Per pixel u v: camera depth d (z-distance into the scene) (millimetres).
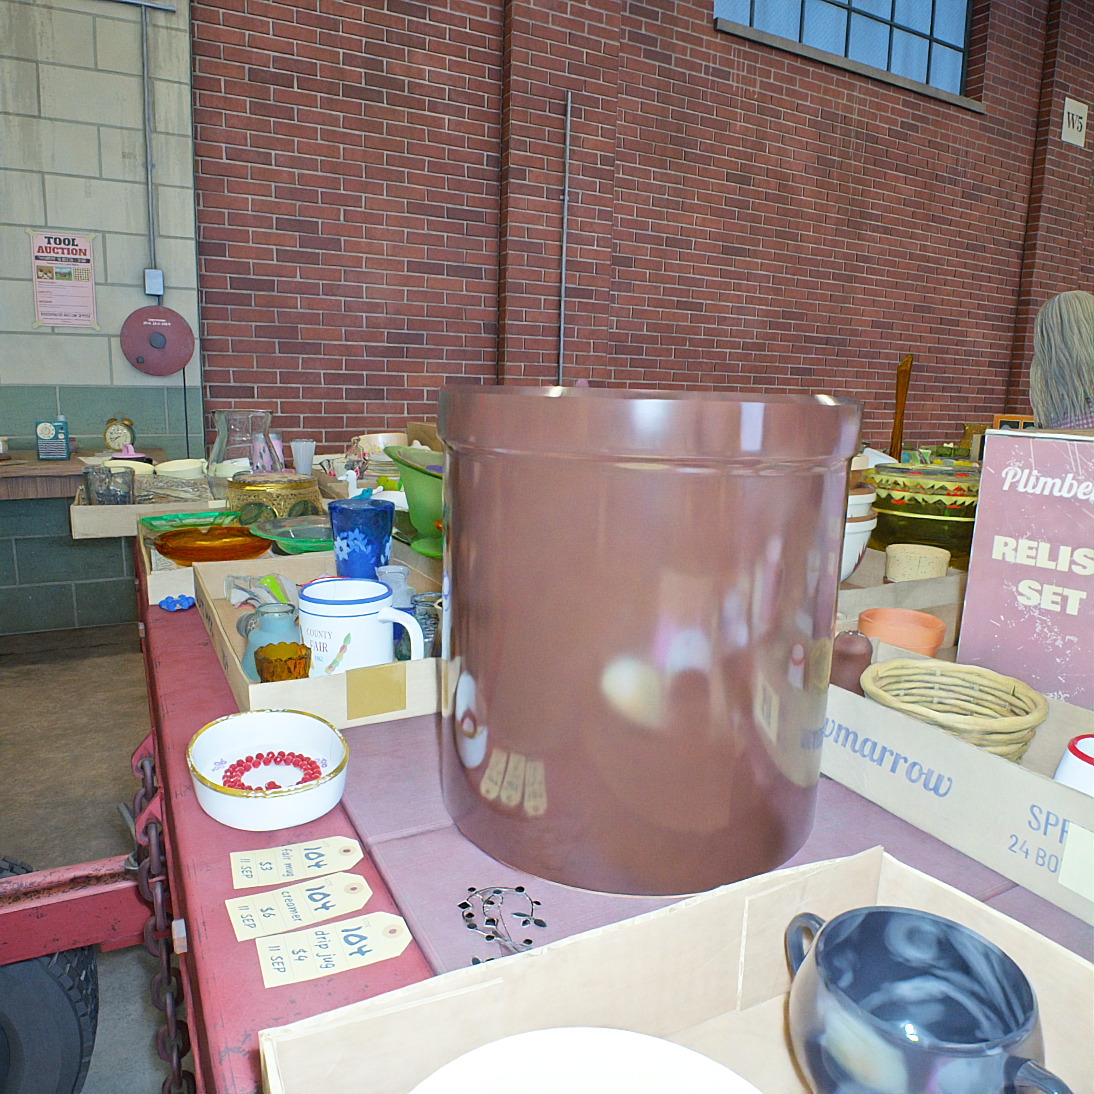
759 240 4801
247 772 534
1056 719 543
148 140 3157
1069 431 626
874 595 896
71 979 997
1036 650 592
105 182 3136
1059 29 5593
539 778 422
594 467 381
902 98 5129
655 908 418
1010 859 443
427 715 657
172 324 3234
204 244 3433
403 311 3891
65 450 2823
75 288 3153
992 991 294
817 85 4791
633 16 4160
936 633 707
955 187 5513
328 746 555
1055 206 5911
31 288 3087
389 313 3862
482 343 4110
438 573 972
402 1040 267
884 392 5539
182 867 444
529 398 385
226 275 3502
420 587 942
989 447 605
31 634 3286
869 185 5131
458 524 444
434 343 3993
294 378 3715
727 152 4585
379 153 3700
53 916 836
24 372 3130
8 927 816
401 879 437
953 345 5788
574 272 4171
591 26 3955
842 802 533
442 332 4007
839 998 264
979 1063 241
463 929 398
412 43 3672
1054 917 413
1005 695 563
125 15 3055
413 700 647
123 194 3172
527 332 4106
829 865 353
